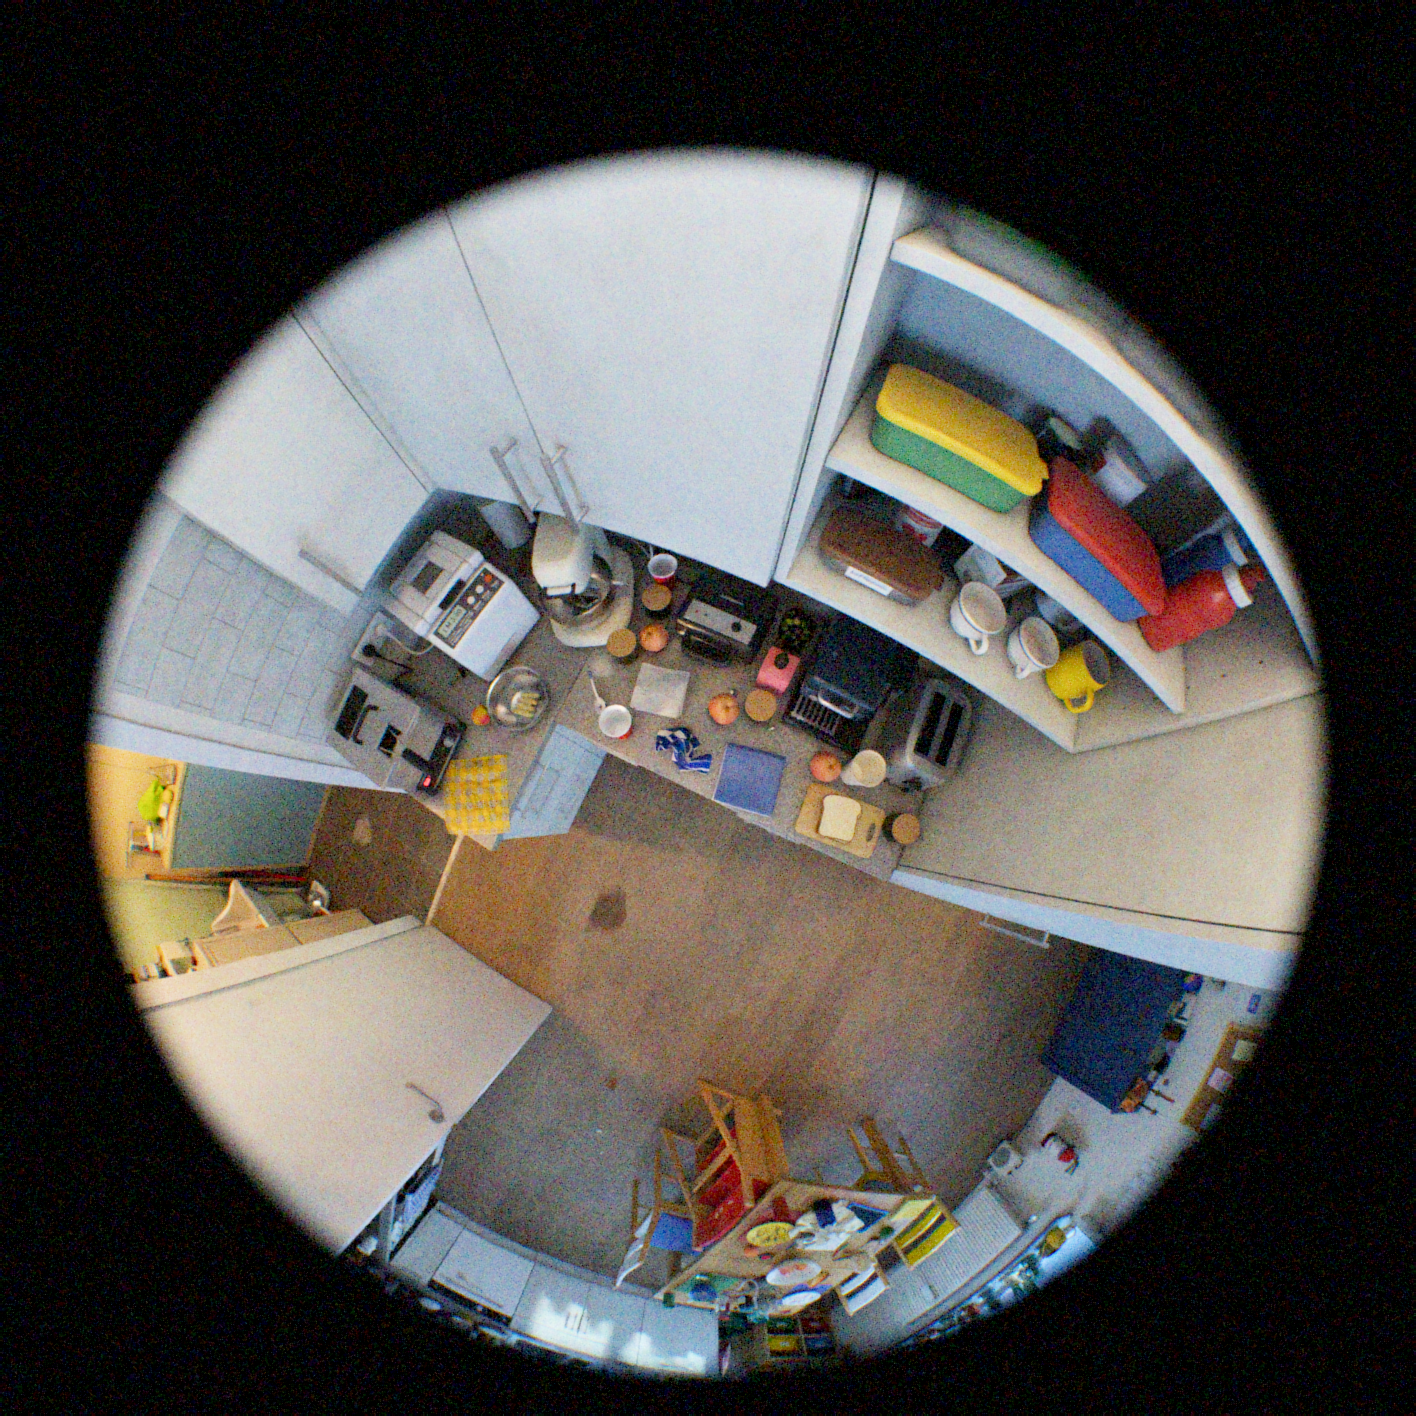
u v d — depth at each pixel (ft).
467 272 0.503
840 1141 5.646
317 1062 2.182
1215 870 0.695
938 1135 5.585
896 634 1.821
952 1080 5.787
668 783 6.540
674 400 0.989
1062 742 1.764
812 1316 4.299
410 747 2.877
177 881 3.231
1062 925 1.858
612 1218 5.294
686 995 6.100
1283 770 0.458
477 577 2.911
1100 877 1.297
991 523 1.061
